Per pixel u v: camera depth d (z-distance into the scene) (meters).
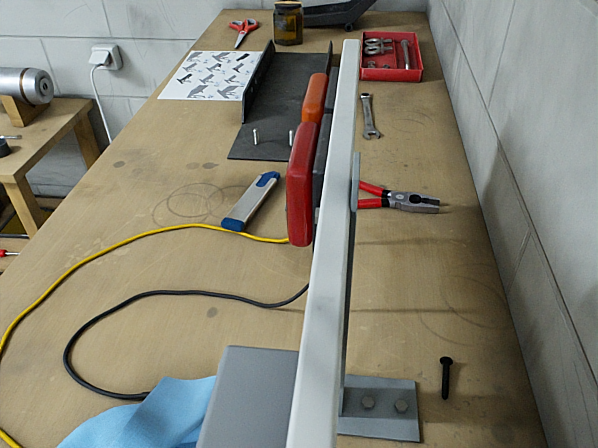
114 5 1.487
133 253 0.611
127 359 0.488
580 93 0.394
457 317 0.522
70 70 1.644
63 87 1.688
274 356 0.239
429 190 0.705
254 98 0.943
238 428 0.211
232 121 0.884
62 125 1.530
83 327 0.516
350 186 0.301
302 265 0.589
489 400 0.446
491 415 0.434
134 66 1.606
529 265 0.481
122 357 0.490
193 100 0.957
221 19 1.367
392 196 0.675
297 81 1.009
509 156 0.564
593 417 0.343
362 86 0.993
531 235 0.481
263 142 0.815
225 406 0.219
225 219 0.636
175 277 0.577
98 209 0.685
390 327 0.513
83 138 1.713
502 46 0.618
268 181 0.704
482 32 0.725
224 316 0.529
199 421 0.412
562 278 0.406
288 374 0.231
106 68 1.575
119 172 0.758
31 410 0.447
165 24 1.505
